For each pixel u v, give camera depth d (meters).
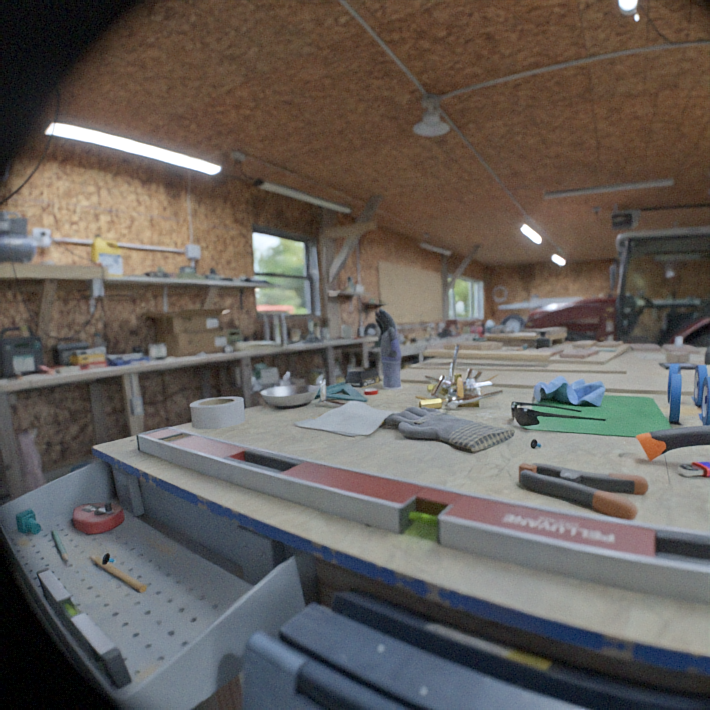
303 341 3.893
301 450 0.690
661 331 5.238
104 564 0.499
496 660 0.289
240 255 3.754
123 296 2.772
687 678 0.267
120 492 0.687
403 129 2.860
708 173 3.681
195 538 0.592
